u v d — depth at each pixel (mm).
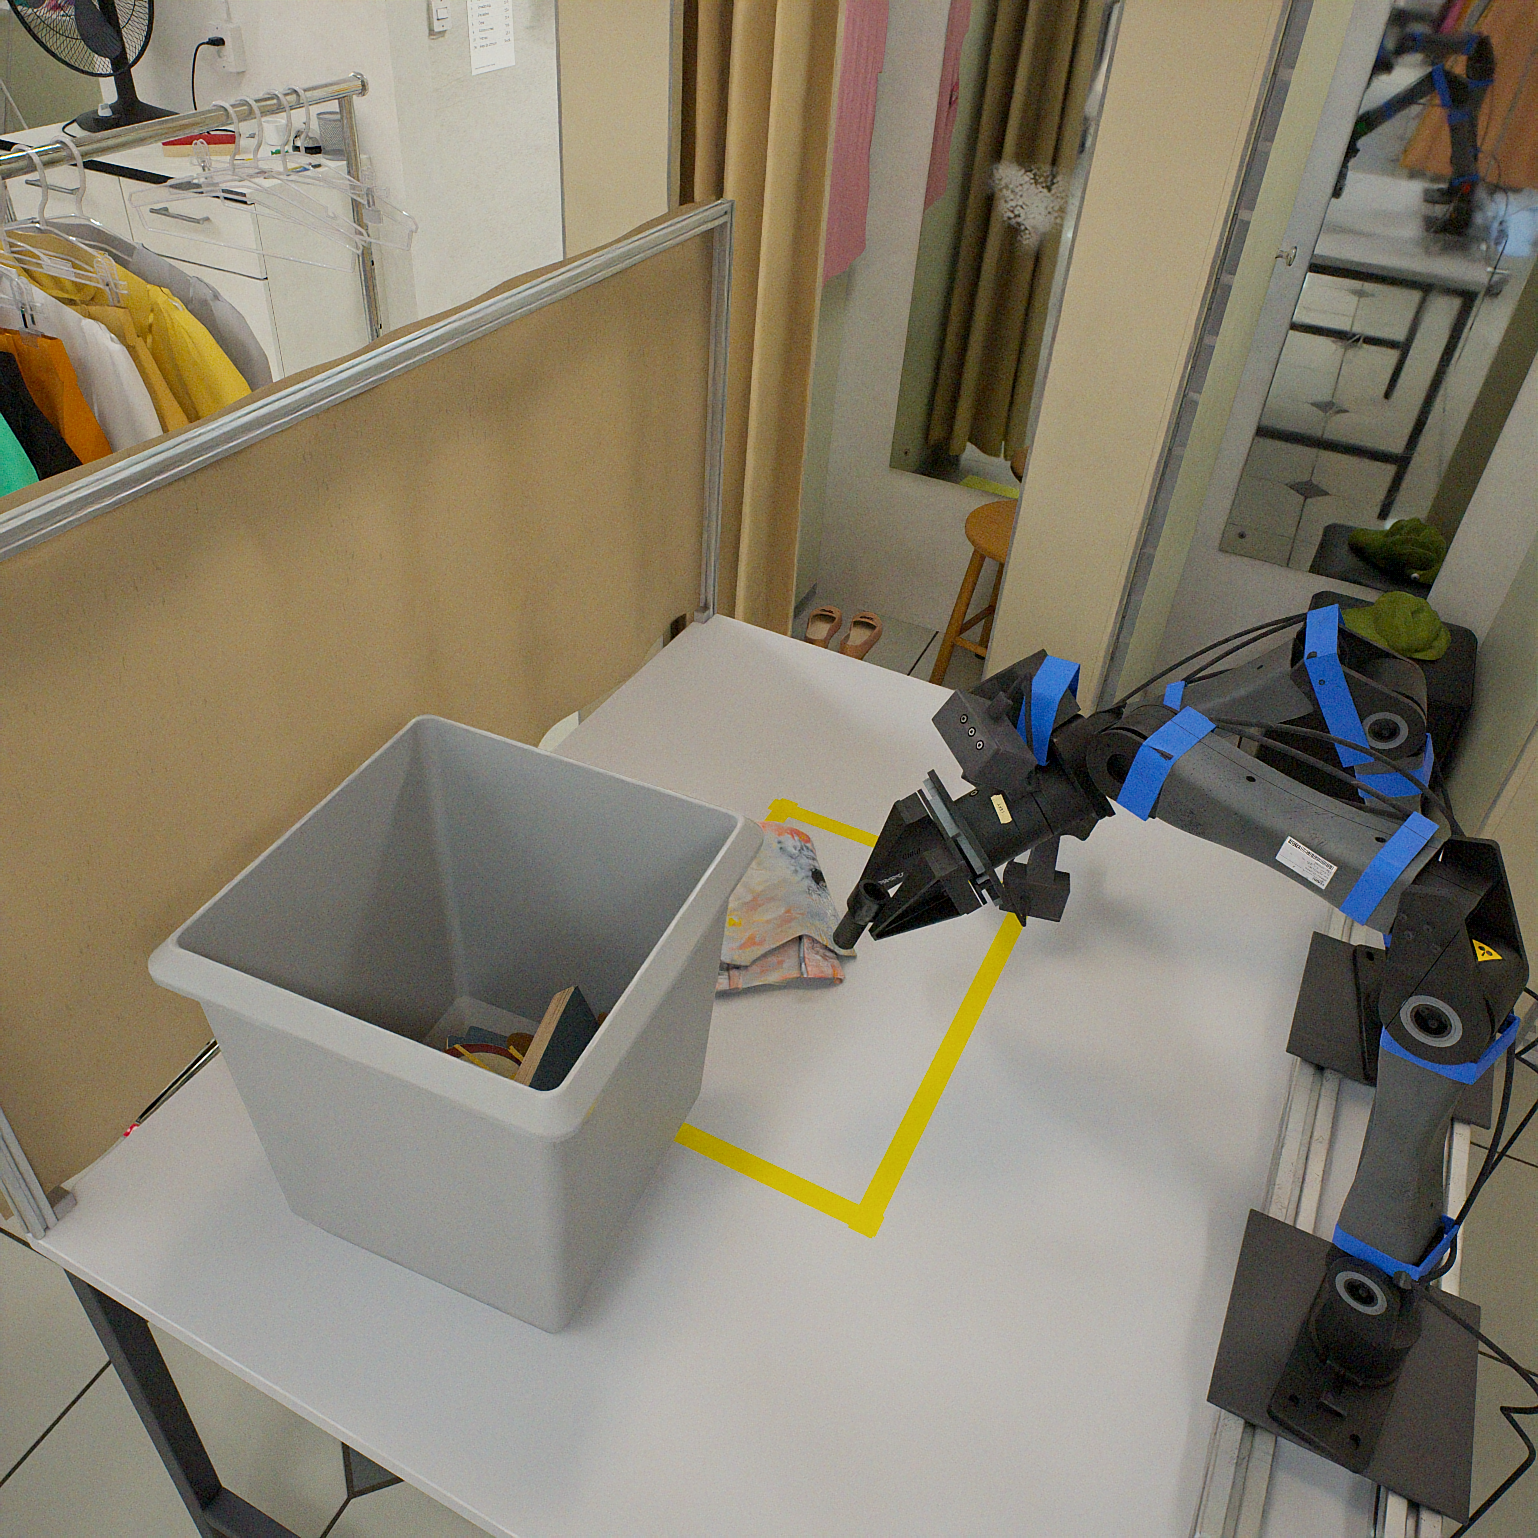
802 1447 980
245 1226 1093
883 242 2854
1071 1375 1039
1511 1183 2114
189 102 3419
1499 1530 1683
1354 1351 975
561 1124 773
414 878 1117
